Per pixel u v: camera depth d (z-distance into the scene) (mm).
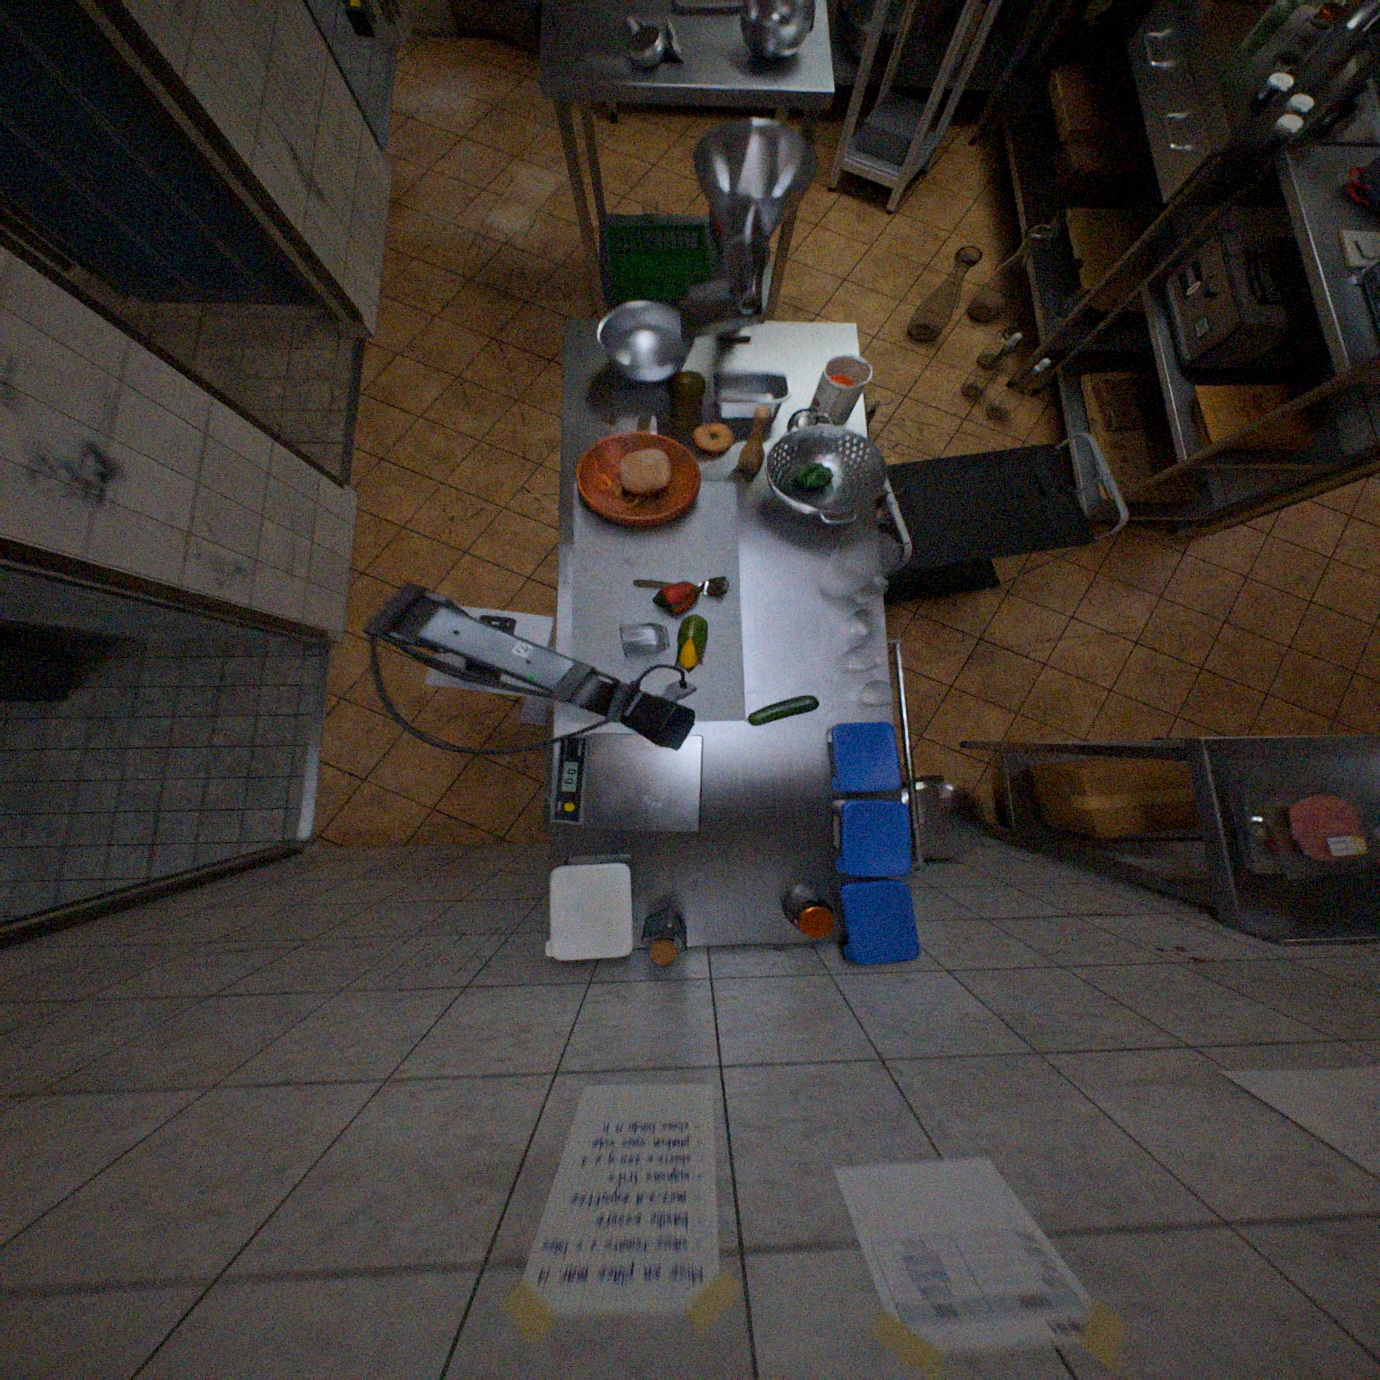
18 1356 304
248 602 1431
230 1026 649
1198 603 1979
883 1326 312
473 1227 379
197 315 2046
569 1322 317
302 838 1698
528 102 2309
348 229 1904
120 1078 552
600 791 832
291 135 1628
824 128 2346
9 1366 299
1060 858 1415
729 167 808
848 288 2188
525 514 1942
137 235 1769
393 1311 325
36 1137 472
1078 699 1890
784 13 1223
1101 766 1409
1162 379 1555
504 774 1763
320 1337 311
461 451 1980
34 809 1685
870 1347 302
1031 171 2037
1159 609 1968
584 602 956
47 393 983
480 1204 398
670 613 959
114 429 1099
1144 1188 403
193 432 1279
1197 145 1320
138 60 1208
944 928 932
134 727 1745
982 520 1348
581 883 776
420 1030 634
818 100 1259
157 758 1730
